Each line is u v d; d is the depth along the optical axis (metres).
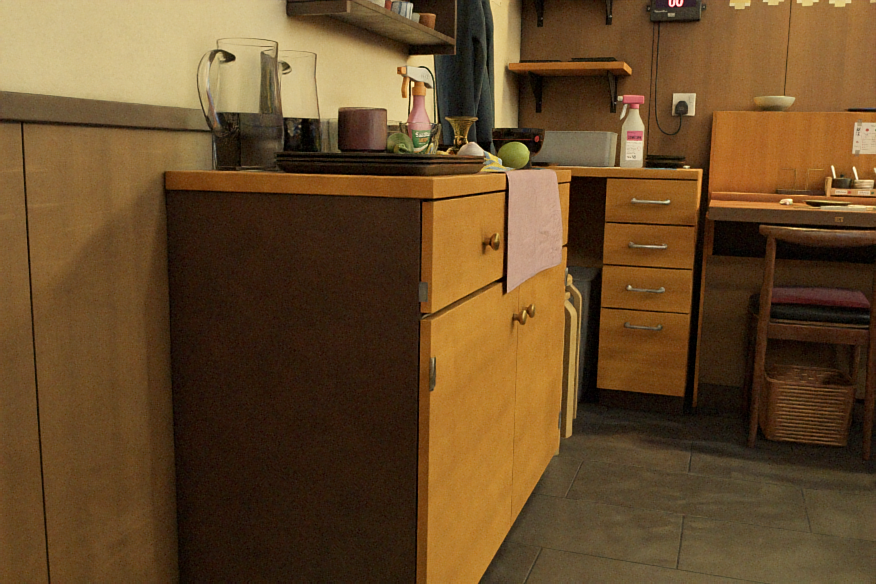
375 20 1.846
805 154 3.020
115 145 1.208
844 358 2.843
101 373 1.212
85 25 1.133
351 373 1.264
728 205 2.715
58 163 1.105
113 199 1.212
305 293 1.269
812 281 2.842
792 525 2.047
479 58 2.528
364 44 2.004
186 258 1.329
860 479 2.352
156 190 1.303
